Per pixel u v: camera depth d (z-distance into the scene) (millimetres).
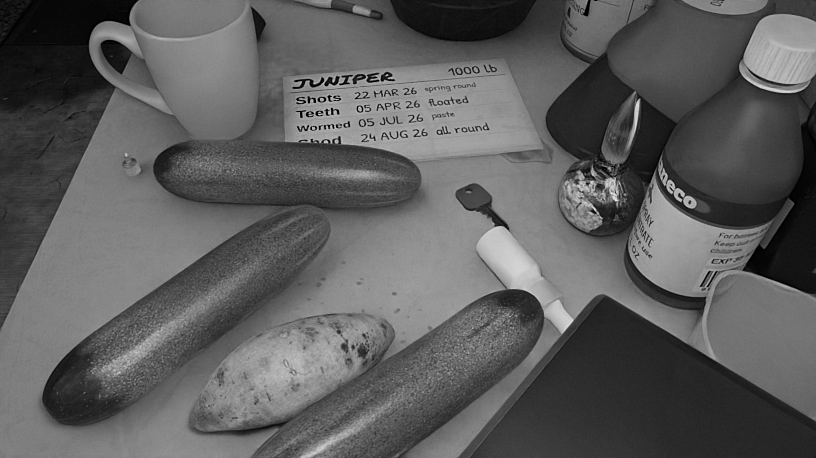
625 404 221
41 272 421
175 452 340
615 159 395
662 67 419
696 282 376
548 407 221
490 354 335
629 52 435
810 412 355
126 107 540
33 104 2018
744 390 226
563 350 236
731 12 391
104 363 328
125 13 2375
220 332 366
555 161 494
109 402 330
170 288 357
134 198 468
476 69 574
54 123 1954
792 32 290
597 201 406
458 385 325
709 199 332
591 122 471
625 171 407
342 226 449
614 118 381
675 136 345
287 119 526
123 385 331
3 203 1724
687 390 225
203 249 435
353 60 588
